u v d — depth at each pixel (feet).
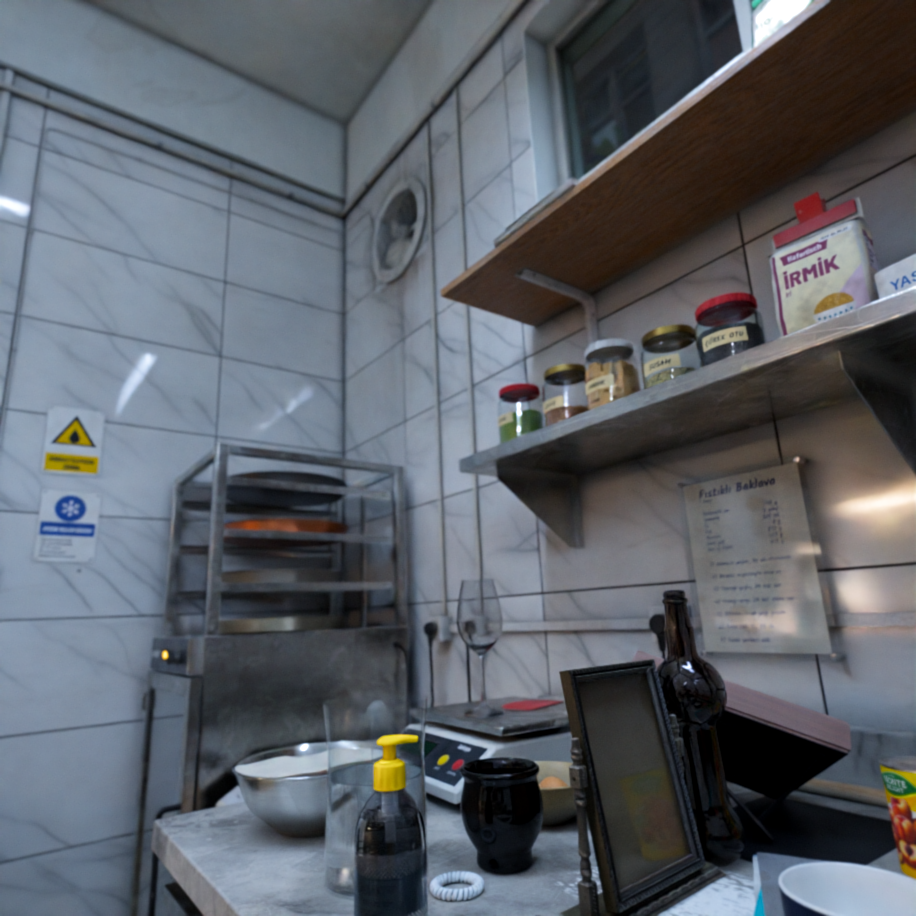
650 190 3.576
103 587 6.076
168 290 7.116
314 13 7.505
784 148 3.297
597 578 4.381
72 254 6.596
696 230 3.974
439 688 5.742
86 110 7.029
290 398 7.717
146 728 5.811
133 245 6.997
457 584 5.699
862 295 2.654
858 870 1.596
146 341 6.850
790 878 1.581
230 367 7.346
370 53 8.058
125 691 5.992
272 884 2.174
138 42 7.534
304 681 5.302
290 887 2.142
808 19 2.580
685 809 2.085
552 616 4.690
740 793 2.992
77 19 7.153
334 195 8.782
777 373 2.755
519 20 5.929
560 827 2.620
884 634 2.945
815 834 2.415
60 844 5.454
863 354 2.586
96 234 6.787
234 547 6.528
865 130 3.199
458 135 6.541
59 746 5.600
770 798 2.883
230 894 2.109
